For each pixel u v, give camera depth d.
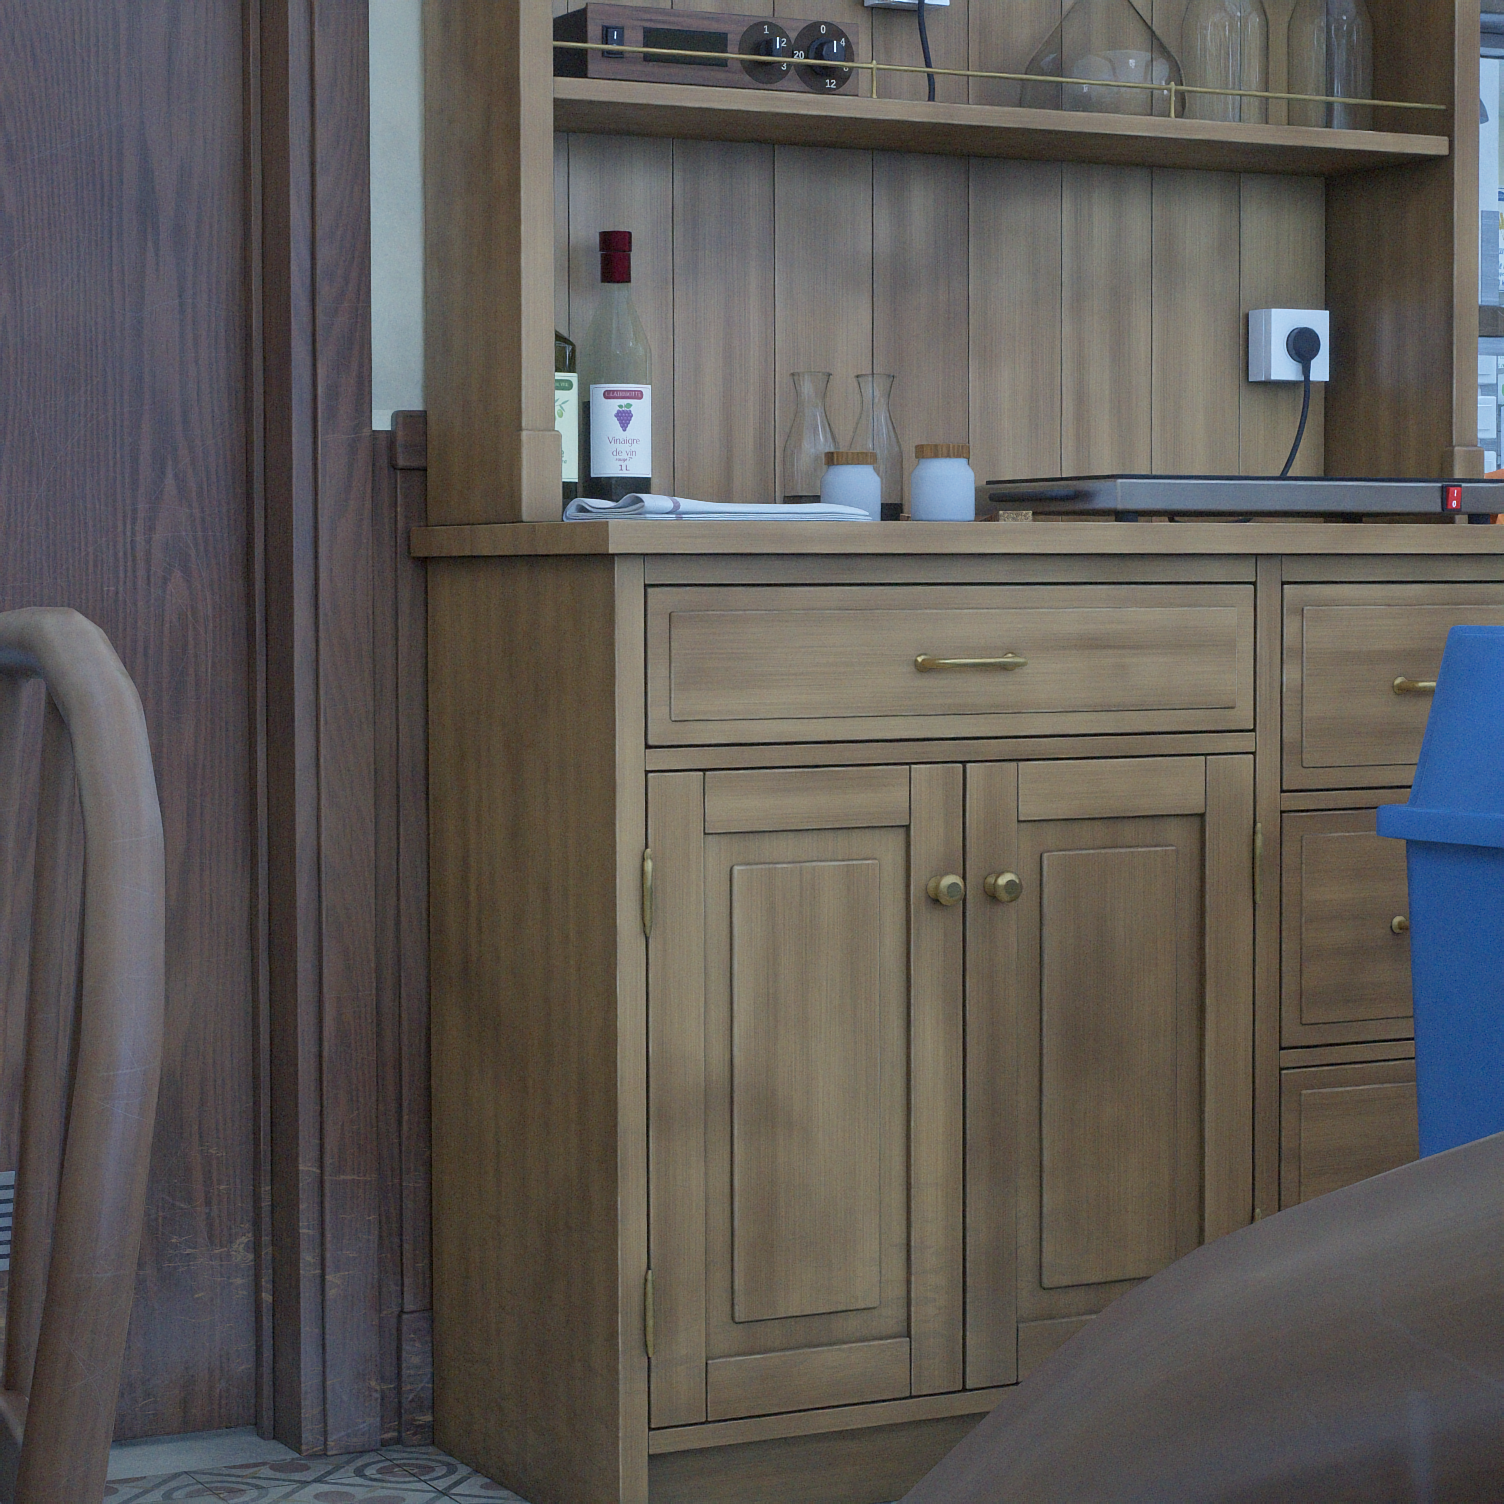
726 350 3.737
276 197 3.584
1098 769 3.442
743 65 3.536
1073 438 3.937
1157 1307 0.178
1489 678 2.900
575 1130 3.307
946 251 3.853
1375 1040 3.610
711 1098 3.275
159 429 3.610
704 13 3.514
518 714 3.404
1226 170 4.005
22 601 3.553
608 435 3.578
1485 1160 0.161
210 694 3.646
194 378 3.625
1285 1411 0.165
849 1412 3.346
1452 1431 0.157
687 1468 3.325
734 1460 3.348
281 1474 3.541
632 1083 3.227
